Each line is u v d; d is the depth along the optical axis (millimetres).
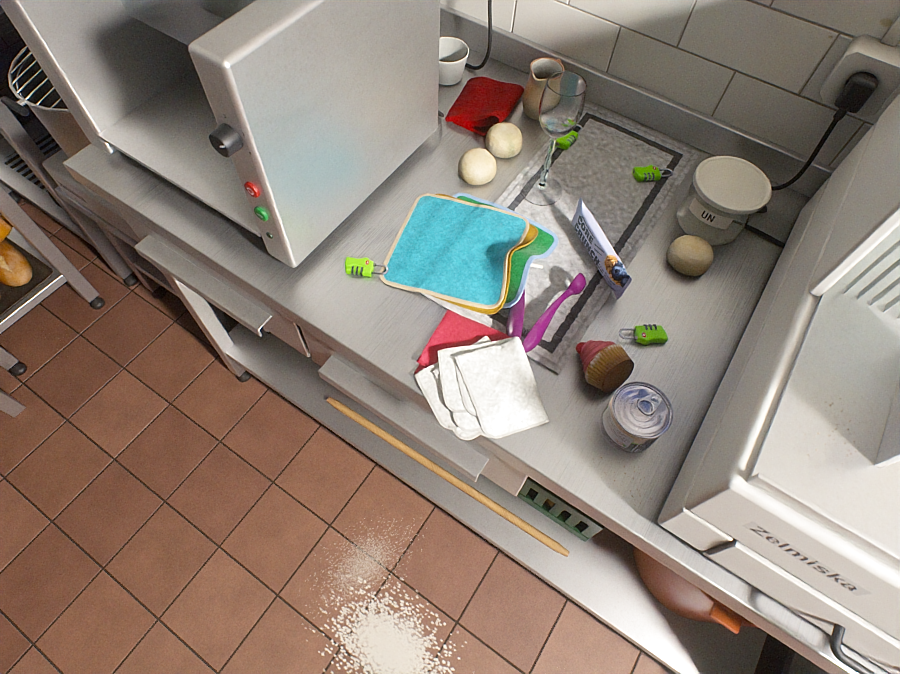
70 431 1622
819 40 805
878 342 579
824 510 476
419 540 1499
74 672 1328
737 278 875
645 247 901
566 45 1036
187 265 990
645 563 1218
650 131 1034
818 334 582
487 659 1366
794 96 878
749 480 502
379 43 729
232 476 1571
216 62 547
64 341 1768
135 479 1559
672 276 874
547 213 926
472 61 1130
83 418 1643
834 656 618
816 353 570
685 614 1194
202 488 1552
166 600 1410
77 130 1115
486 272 850
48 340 1768
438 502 1356
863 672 552
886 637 542
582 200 859
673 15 893
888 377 559
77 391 1685
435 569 1464
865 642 569
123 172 951
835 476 506
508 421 735
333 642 1375
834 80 789
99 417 1646
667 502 663
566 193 949
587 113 1054
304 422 1656
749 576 614
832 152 905
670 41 925
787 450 517
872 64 750
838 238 611
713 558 634
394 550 1485
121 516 1508
